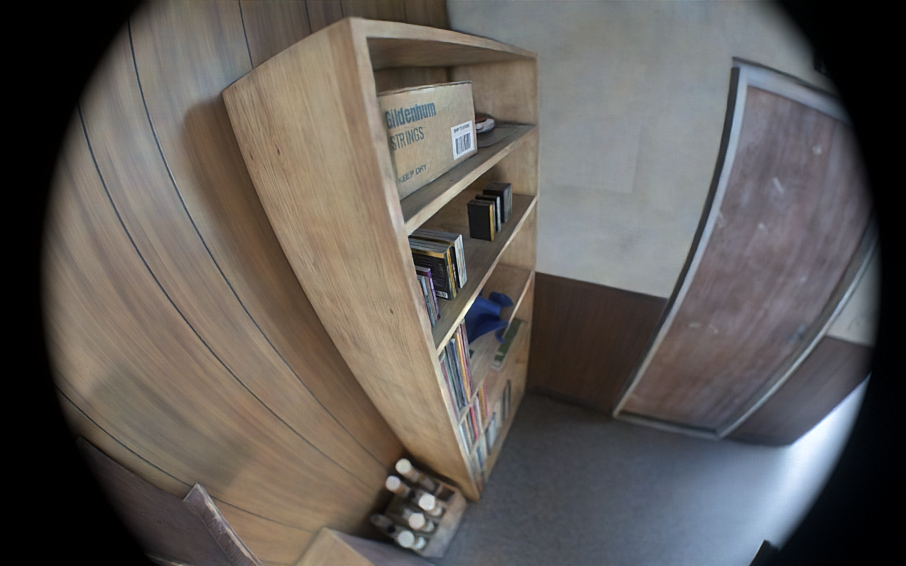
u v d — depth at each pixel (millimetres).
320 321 652
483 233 794
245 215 438
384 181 303
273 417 550
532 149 935
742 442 1281
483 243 796
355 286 464
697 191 794
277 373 554
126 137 219
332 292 521
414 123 403
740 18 405
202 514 312
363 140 278
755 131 607
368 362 659
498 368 1233
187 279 359
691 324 1139
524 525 1264
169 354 336
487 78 846
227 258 422
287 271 546
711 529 941
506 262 1290
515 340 1379
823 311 704
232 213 415
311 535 670
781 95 485
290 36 400
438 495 1127
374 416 921
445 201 440
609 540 1099
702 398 1344
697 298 1056
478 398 920
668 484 1257
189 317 368
